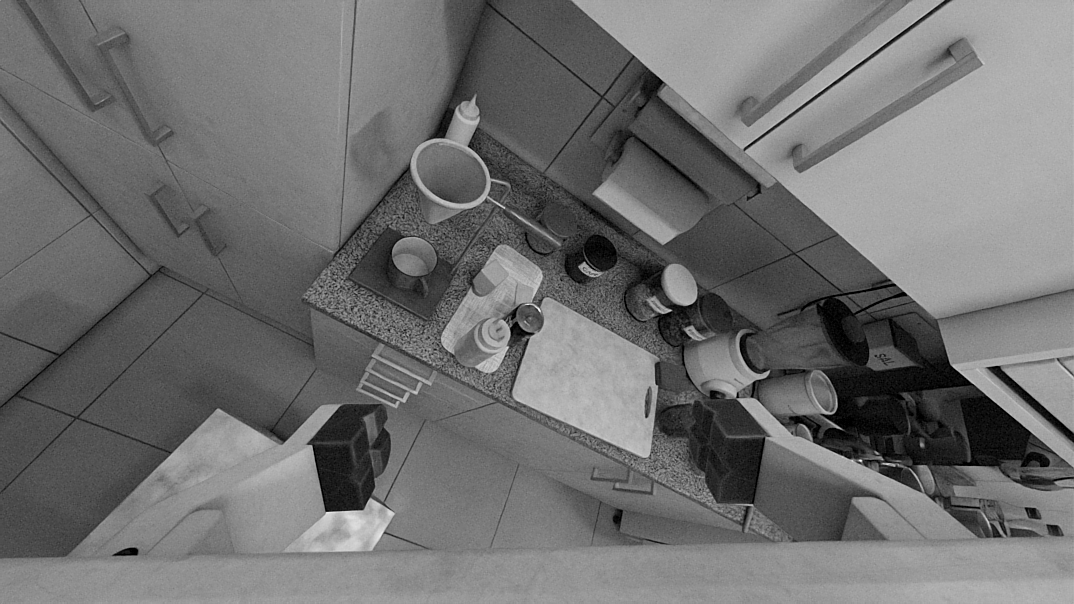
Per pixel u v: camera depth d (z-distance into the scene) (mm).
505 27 728
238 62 412
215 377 1248
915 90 314
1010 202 384
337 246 714
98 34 416
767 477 80
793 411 1096
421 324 755
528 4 683
